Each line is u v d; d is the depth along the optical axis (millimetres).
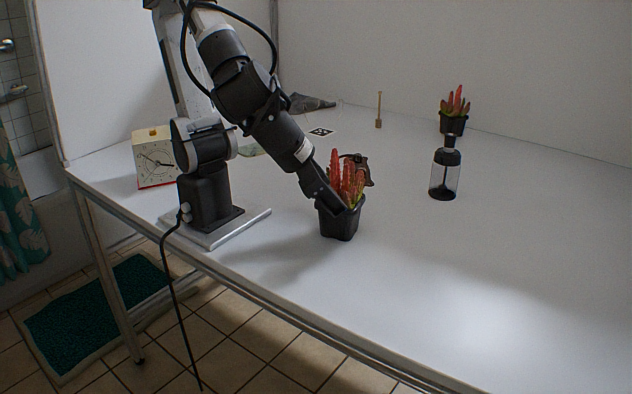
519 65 1002
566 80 938
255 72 466
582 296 493
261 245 626
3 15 1634
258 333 1427
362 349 489
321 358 1324
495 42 1017
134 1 963
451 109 1051
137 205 737
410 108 1256
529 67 987
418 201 753
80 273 1693
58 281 1626
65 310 1454
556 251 594
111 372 1217
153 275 1696
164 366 1264
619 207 719
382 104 1311
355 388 1207
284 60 1481
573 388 362
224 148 630
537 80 987
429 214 709
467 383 386
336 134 1093
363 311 494
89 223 990
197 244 625
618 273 531
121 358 1277
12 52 1730
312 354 1340
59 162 912
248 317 1501
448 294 518
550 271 549
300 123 1182
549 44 930
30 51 1809
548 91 979
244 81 470
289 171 556
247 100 479
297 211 721
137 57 1029
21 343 1277
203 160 611
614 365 381
